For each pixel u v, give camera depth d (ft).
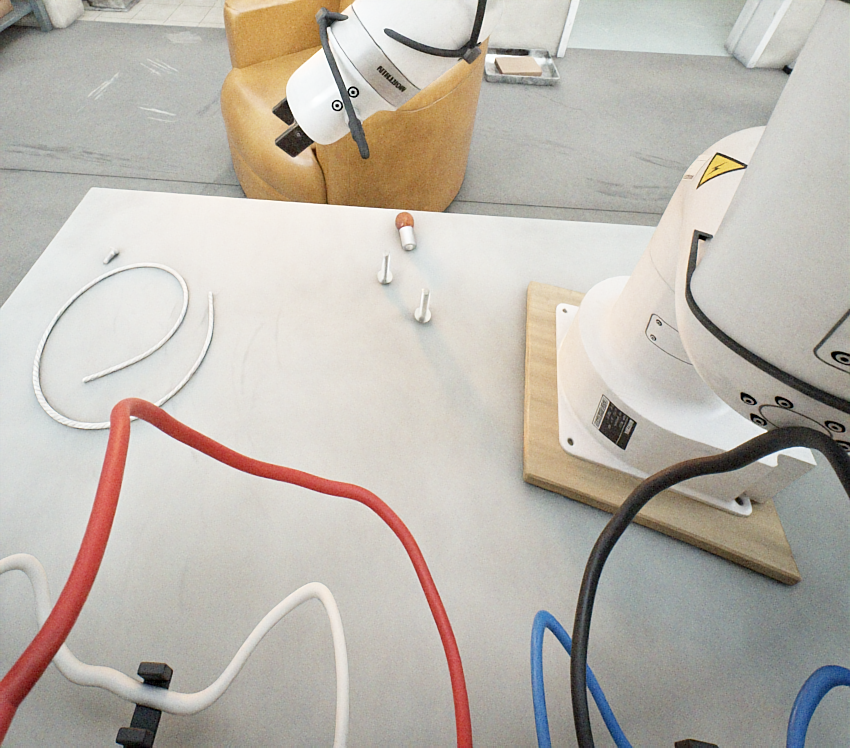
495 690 1.008
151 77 7.607
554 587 1.118
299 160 4.473
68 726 0.976
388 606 1.086
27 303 1.623
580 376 1.277
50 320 1.578
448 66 1.078
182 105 7.052
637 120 7.031
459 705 0.667
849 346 0.528
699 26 9.487
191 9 9.529
